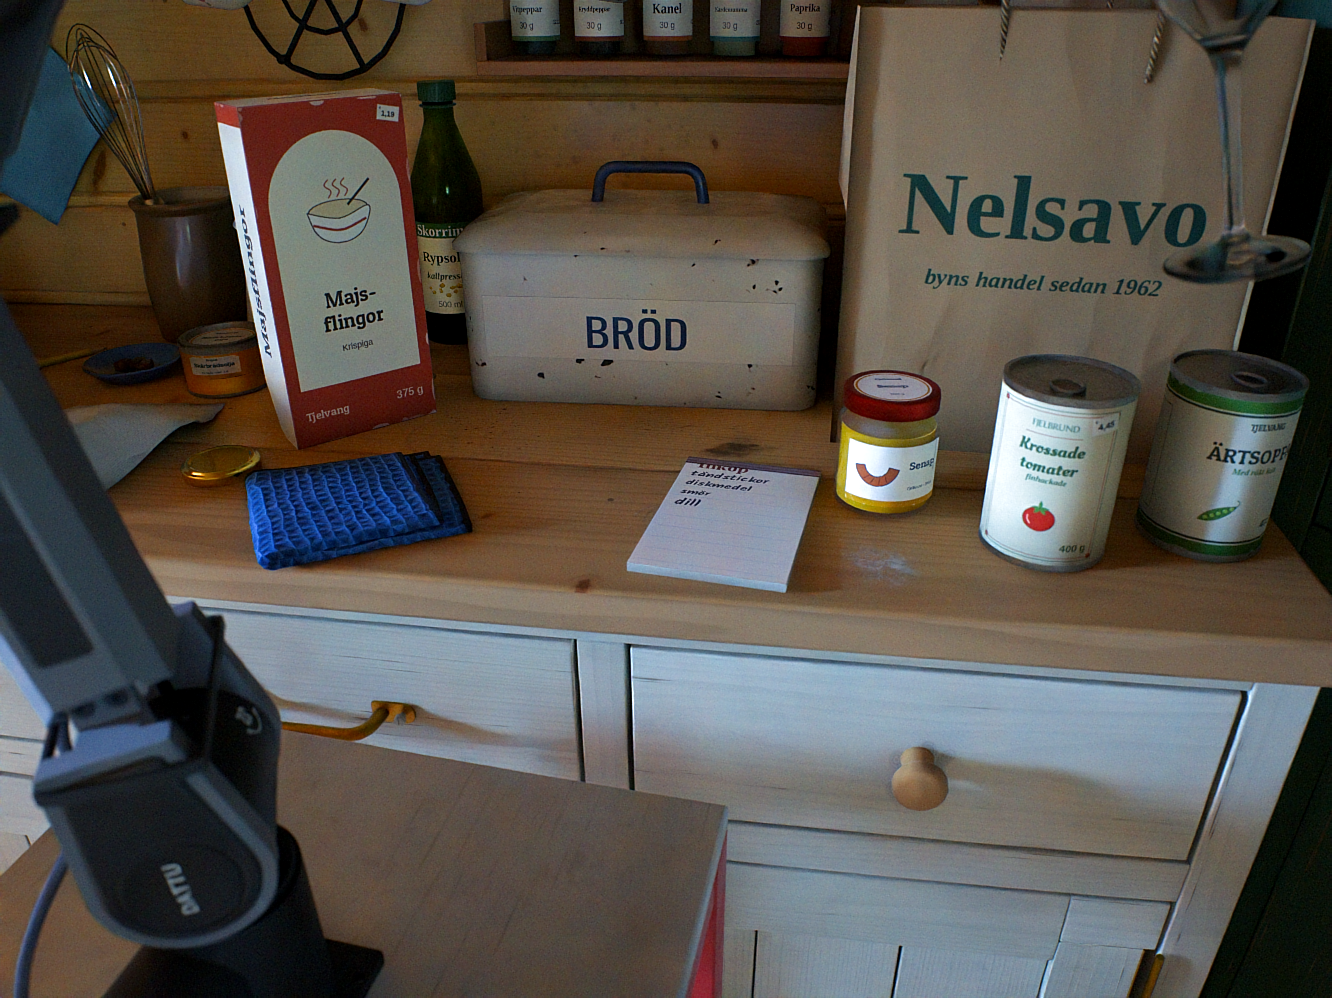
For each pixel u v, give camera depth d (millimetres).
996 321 687
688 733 629
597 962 440
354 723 667
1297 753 824
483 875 484
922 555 607
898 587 576
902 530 635
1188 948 656
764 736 622
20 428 271
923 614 552
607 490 686
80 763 297
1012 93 620
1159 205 633
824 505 665
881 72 631
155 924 327
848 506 664
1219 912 637
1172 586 574
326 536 605
